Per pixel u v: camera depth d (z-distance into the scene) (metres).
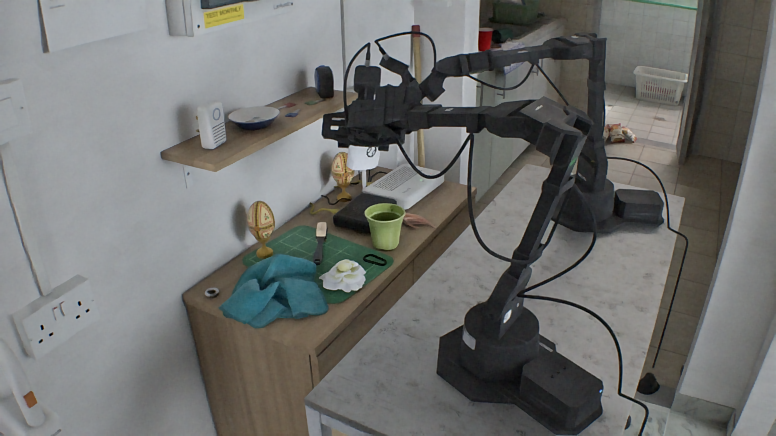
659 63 5.559
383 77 1.817
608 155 4.152
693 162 4.040
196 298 1.239
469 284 1.204
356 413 0.899
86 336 1.051
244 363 1.248
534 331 0.937
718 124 4.001
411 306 1.143
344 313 1.189
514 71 3.415
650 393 2.079
